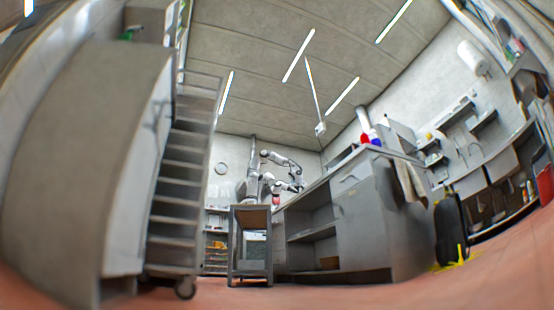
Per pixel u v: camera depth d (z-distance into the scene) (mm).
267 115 4779
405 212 1156
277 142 5737
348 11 2617
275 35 3060
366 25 2789
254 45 3219
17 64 221
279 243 2287
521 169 1204
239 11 2679
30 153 337
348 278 1278
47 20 301
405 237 1055
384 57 3293
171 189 1069
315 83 3949
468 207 2020
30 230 263
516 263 183
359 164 1339
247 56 3408
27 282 173
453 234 883
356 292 859
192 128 1256
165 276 1170
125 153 470
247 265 1790
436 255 1007
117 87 545
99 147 445
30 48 259
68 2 368
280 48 3264
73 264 296
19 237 229
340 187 1490
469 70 2085
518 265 160
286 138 5579
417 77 3157
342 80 3854
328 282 1461
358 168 1342
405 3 2288
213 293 1078
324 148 5971
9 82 207
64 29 406
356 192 1320
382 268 1039
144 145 638
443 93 2621
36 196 309
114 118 497
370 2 2426
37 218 289
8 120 246
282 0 2536
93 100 493
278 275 2295
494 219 1314
